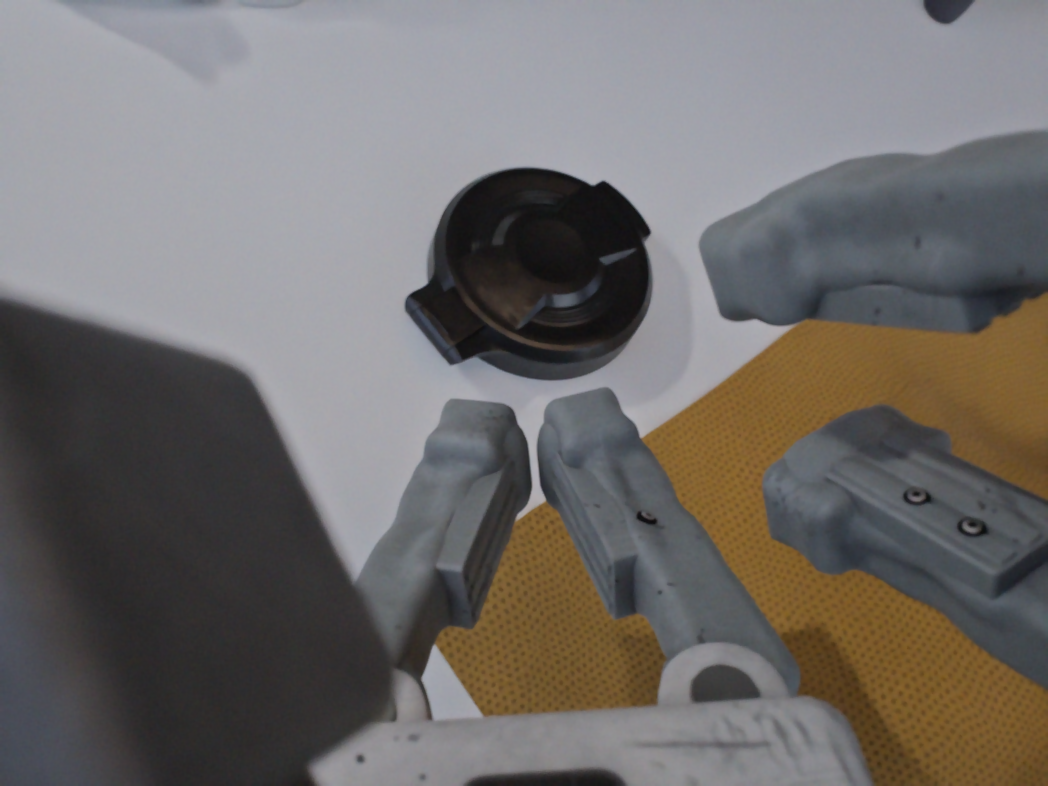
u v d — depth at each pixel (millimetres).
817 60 324
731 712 94
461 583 138
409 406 223
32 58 237
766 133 300
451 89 271
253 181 239
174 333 215
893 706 196
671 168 281
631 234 247
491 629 204
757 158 294
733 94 304
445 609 141
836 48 331
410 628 129
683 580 132
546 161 269
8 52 235
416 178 253
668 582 132
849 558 127
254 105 249
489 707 196
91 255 217
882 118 320
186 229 227
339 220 241
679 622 126
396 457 216
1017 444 263
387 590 135
